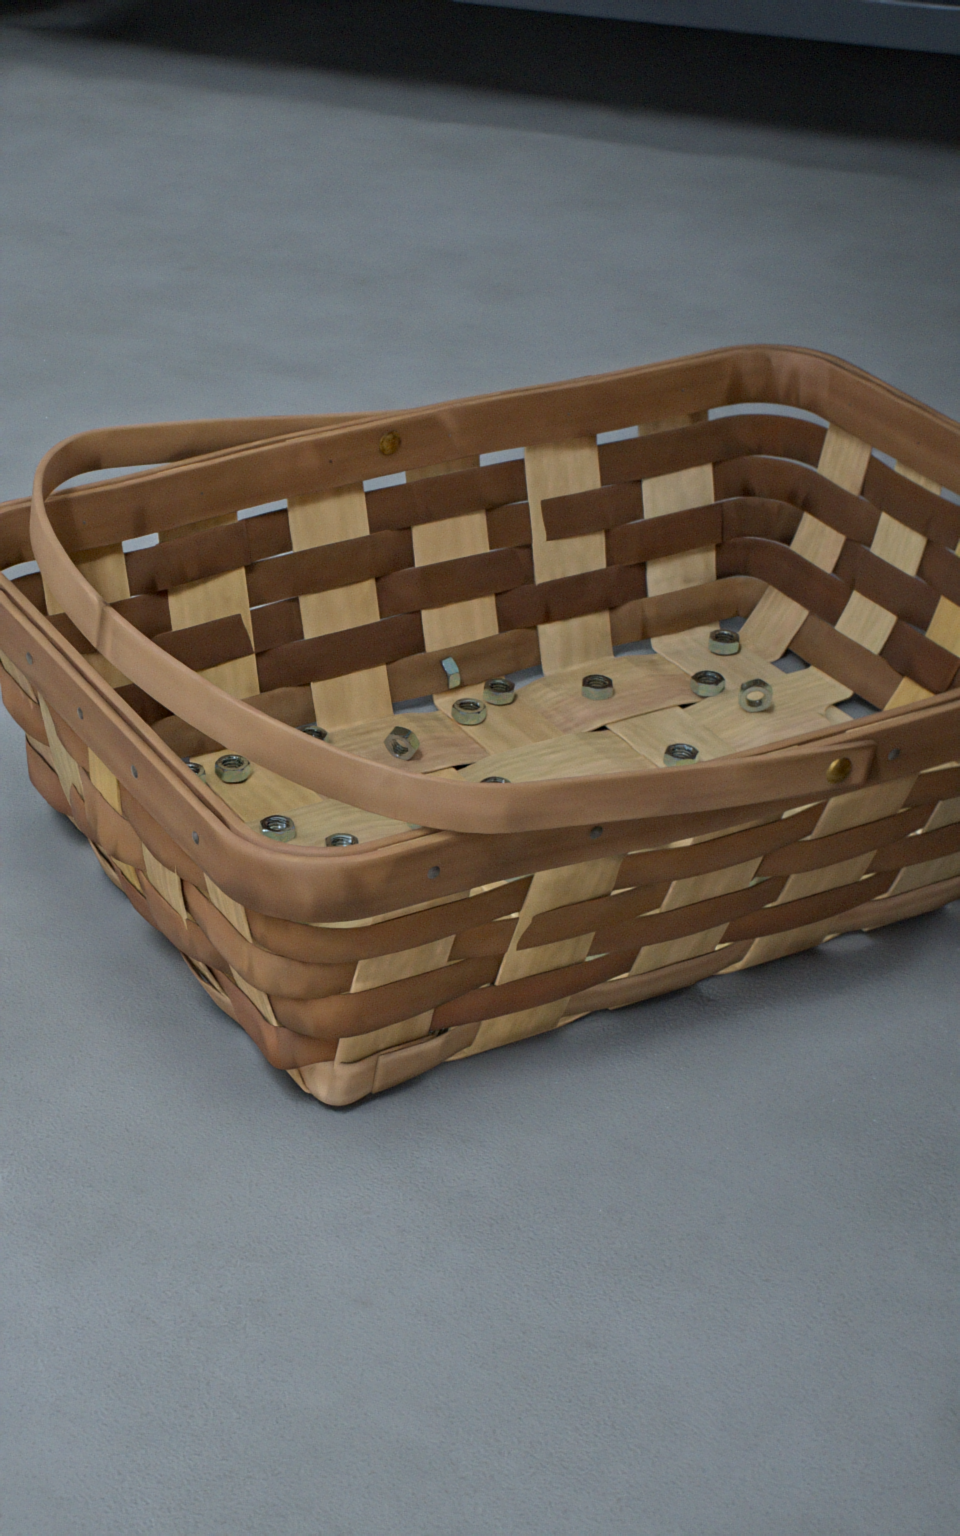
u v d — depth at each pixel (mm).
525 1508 800
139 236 1714
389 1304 874
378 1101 964
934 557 1162
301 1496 804
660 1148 941
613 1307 873
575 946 952
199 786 897
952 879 1039
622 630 1236
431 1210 914
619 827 898
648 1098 965
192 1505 801
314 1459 817
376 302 1616
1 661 1089
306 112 1921
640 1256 894
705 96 1939
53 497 1087
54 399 1498
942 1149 940
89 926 1059
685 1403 836
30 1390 842
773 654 1239
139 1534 792
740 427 1229
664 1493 805
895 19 1711
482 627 1204
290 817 1117
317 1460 816
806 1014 1007
